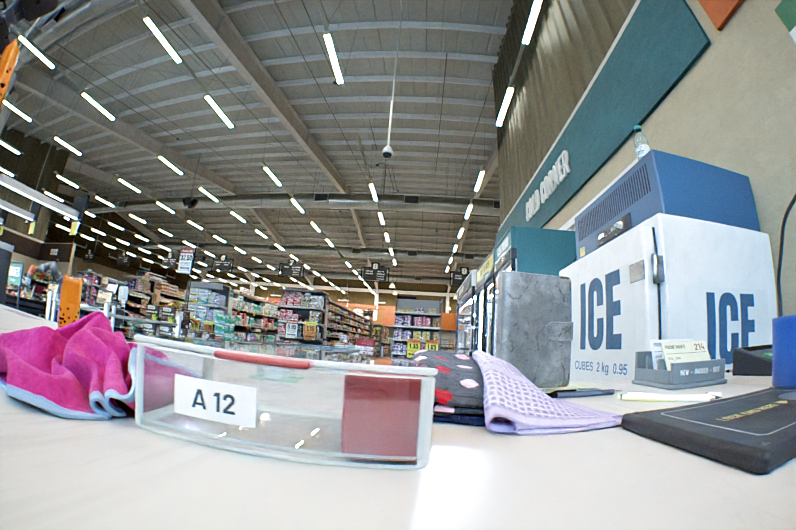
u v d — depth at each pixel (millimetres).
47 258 9735
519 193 5496
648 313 888
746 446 105
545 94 3946
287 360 159
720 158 1189
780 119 743
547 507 119
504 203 6545
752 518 61
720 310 845
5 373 132
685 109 1408
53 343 182
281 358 161
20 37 2428
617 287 1081
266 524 96
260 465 152
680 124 1479
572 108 3201
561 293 574
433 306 8510
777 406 152
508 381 296
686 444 154
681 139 1492
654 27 1470
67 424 121
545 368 546
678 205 951
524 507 122
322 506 119
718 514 75
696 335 837
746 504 72
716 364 409
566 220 3369
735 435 125
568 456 186
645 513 96
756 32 714
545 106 4058
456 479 159
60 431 109
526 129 4938
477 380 316
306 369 160
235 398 167
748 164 997
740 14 764
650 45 1569
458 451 208
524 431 247
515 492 139
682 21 1191
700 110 1280
